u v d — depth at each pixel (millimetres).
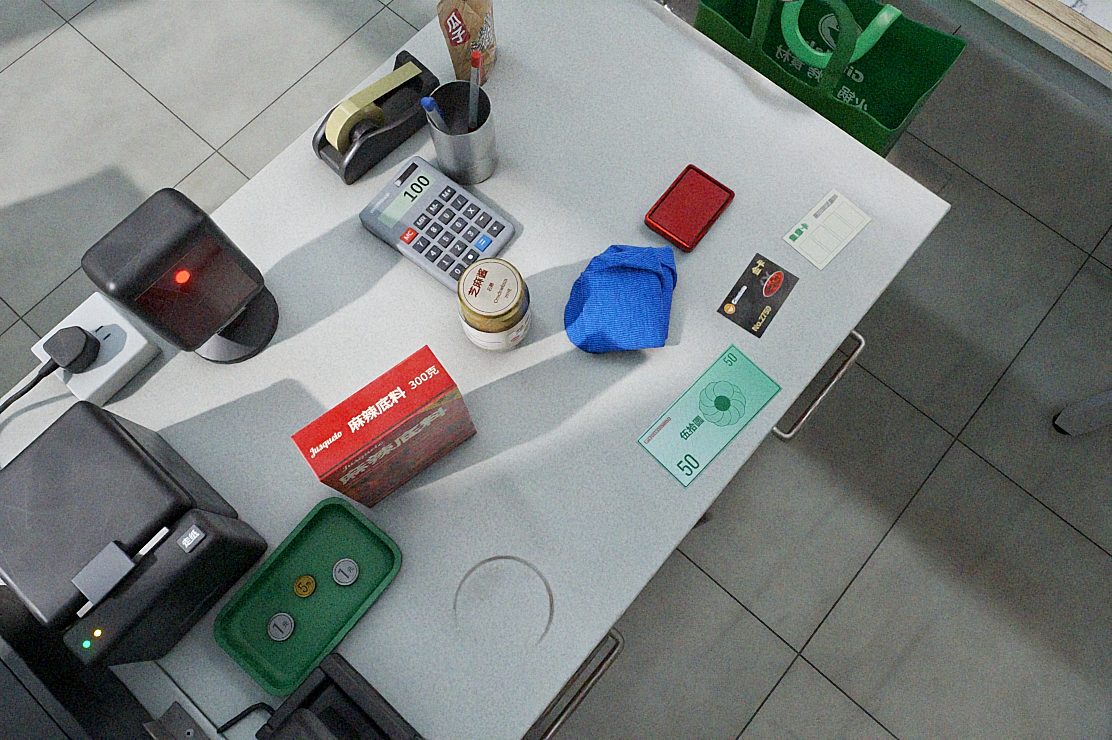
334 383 787
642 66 907
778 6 1133
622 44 917
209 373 790
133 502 621
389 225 822
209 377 788
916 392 1723
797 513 1640
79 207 1855
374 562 732
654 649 1556
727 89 898
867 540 1624
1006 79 1979
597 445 769
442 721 691
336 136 811
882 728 1513
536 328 806
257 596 721
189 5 2039
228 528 656
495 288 717
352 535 739
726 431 773
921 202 854
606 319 782
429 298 816
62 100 1947
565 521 746
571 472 760
